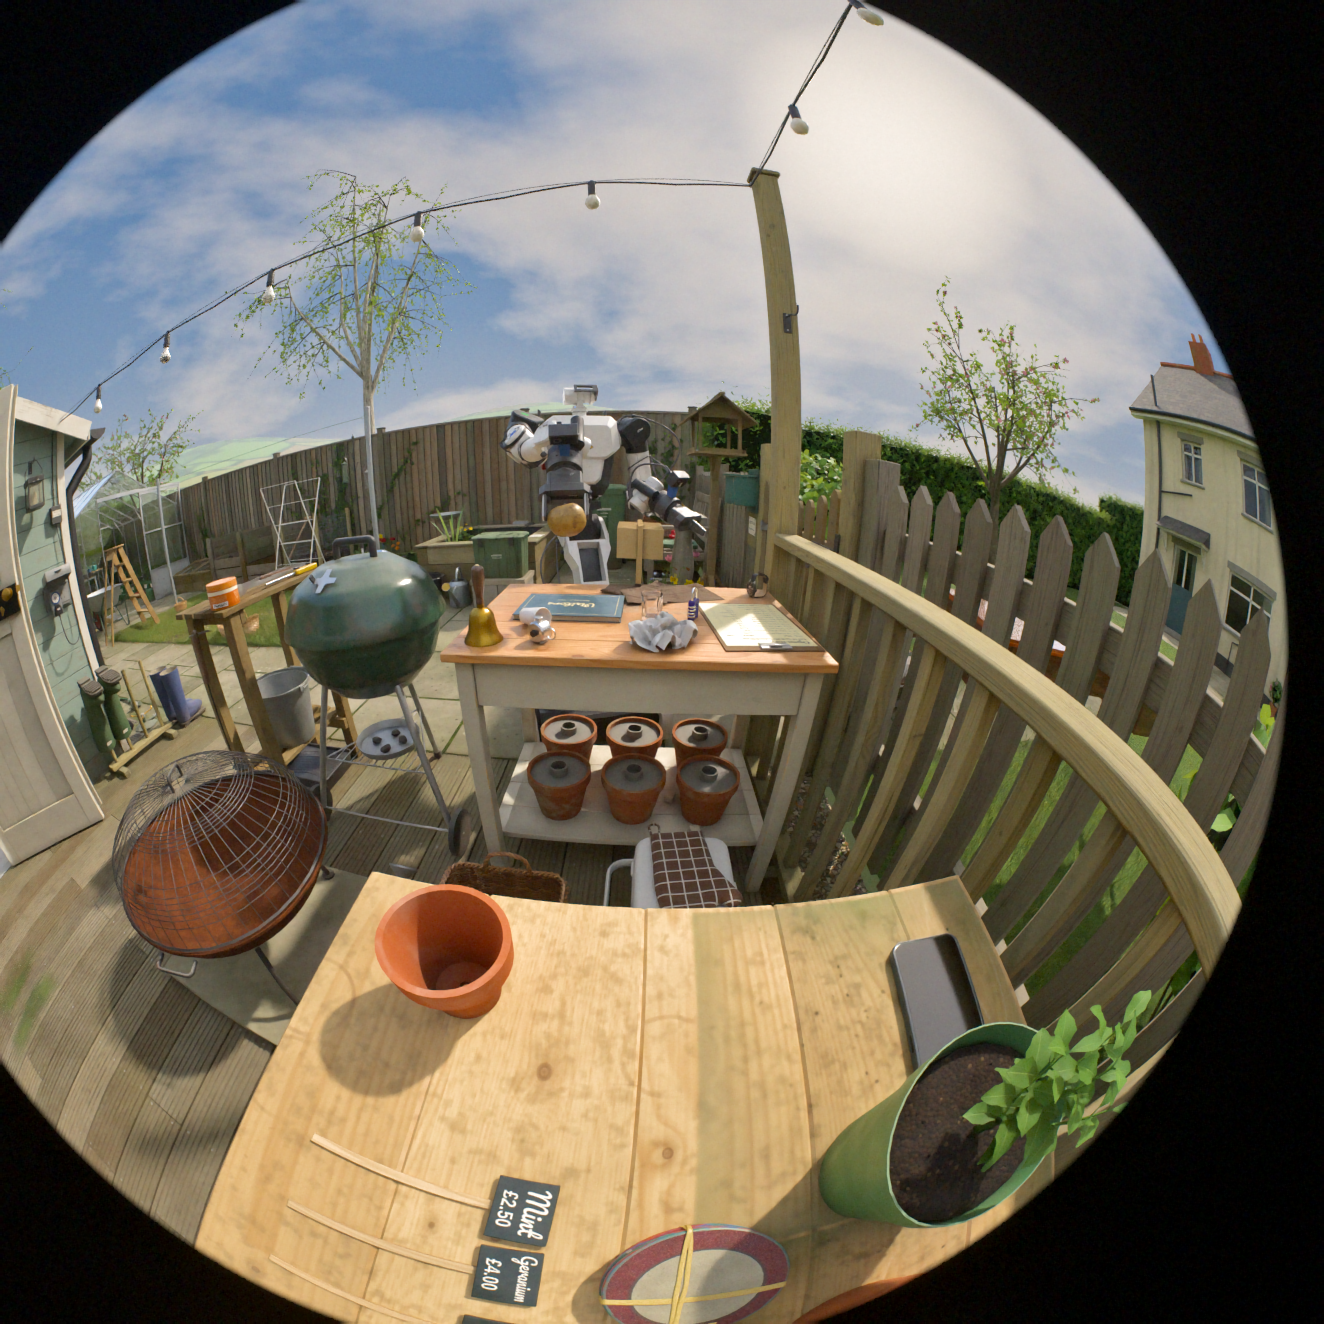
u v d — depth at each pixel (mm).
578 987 272
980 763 641
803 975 257
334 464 5138
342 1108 152
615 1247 74
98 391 788
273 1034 579
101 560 5540
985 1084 69
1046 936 194
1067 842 352
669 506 1372
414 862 1215
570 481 991
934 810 461
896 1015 198
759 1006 240
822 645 922
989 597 637
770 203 775
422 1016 239
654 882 814
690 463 4740
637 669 865
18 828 610
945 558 786
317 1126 131
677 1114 169
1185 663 148
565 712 1658
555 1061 213
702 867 827
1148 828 100
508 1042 226
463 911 274
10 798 599
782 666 800
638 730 1348
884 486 1049
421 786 1566
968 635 430
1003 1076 57
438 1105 172
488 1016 245
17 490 655
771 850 1014
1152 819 98
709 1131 153
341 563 1067
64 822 858
